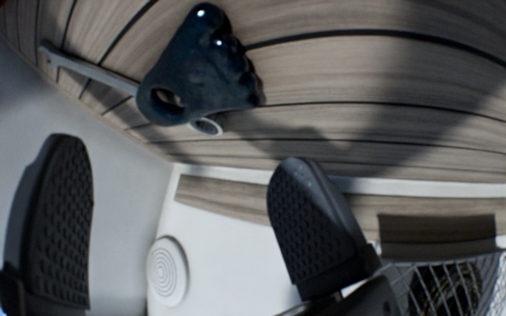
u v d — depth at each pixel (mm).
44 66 97
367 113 116
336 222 59
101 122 266
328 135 158
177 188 411
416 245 185
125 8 64
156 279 328
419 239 183
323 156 199
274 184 92
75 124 214
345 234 57
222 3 67
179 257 329
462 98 62
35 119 131
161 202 415
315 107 127
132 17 72
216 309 272
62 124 188
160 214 411
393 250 200
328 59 86
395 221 210
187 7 70
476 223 132
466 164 114
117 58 106
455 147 104
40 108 138
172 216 393
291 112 141
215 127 164
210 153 278
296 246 74
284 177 86
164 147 306
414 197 207
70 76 125
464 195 162
